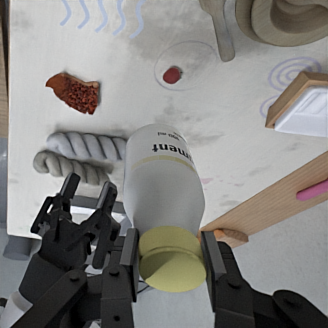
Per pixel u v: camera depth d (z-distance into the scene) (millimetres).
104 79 420
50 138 500
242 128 479
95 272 1216
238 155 540
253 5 286
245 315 94
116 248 154
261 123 466
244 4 306
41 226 392
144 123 490
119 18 343
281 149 515
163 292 1300
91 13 341
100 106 465
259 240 821
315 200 652
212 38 353
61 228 365
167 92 430
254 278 811
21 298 328
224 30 336
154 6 328
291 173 575
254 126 473
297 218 717
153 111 465
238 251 893
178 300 1167
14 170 656
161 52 375
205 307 994
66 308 114
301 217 707
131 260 136
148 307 1415
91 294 123
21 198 774
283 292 105
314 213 677
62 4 335
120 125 499
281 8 306
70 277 126
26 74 424
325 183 573
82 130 519
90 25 353
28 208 825
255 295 111
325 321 92
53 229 363
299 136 484
